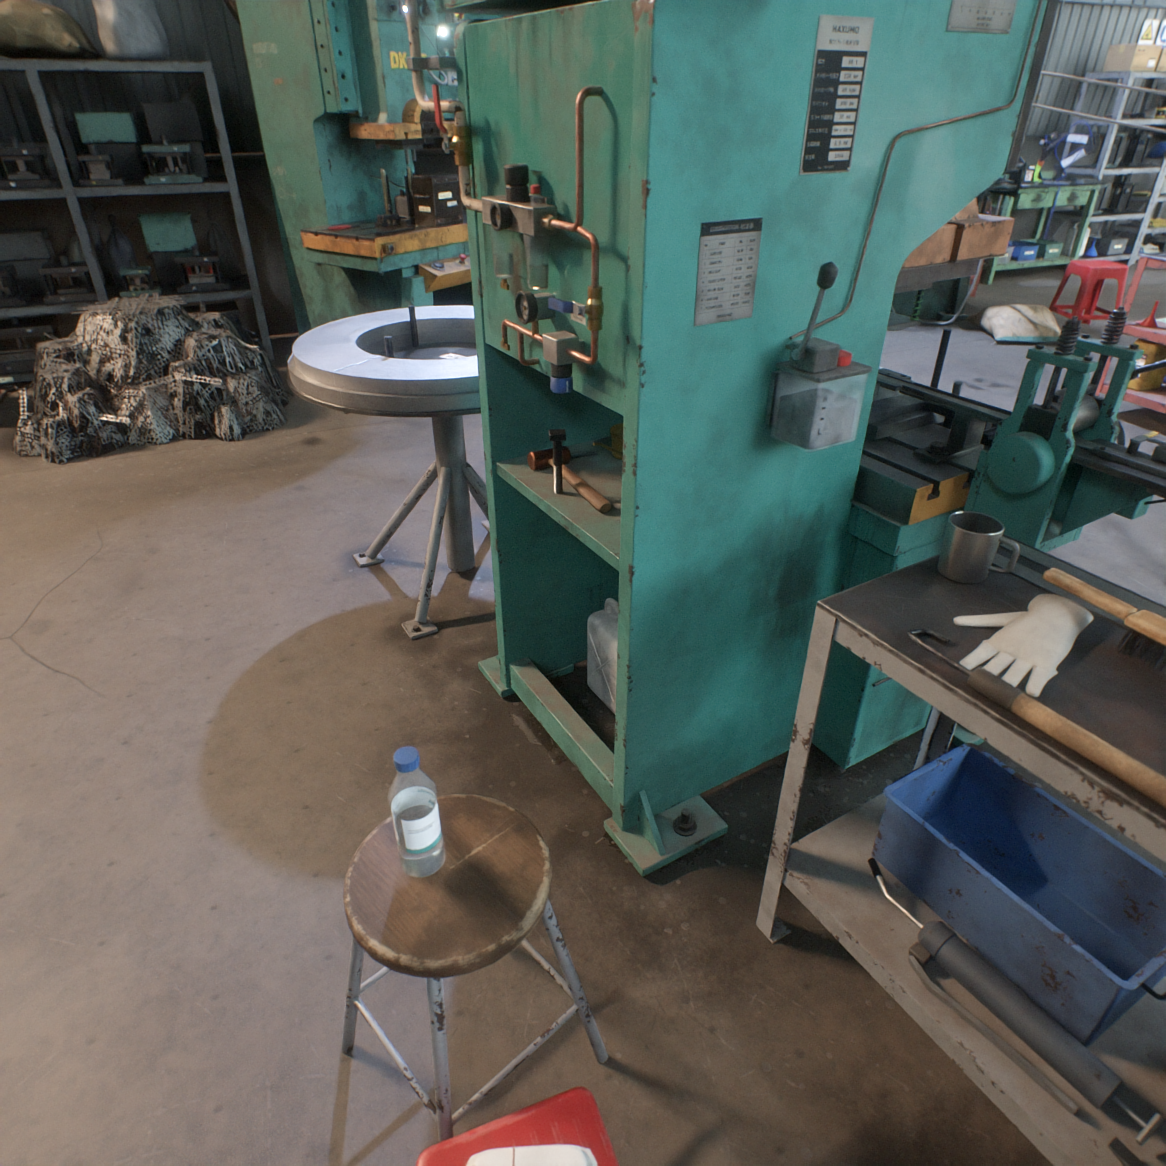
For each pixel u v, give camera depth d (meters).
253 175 5.166
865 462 1.638
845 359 1.318
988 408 1.651
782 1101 1.325
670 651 1.568
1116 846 1.298
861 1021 1.440
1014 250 7.299
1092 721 0.954
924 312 6.056
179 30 4.745
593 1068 1.371
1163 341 3.818
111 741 2.076
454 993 1.487
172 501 3.324
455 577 2.787
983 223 1.602
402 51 4.044
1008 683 0.971
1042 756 0.931
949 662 1.031
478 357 1.742
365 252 4.099
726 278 1.219
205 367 3.924
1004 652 1.065
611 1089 1.342
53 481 3.503
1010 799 1.455
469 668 2.339
